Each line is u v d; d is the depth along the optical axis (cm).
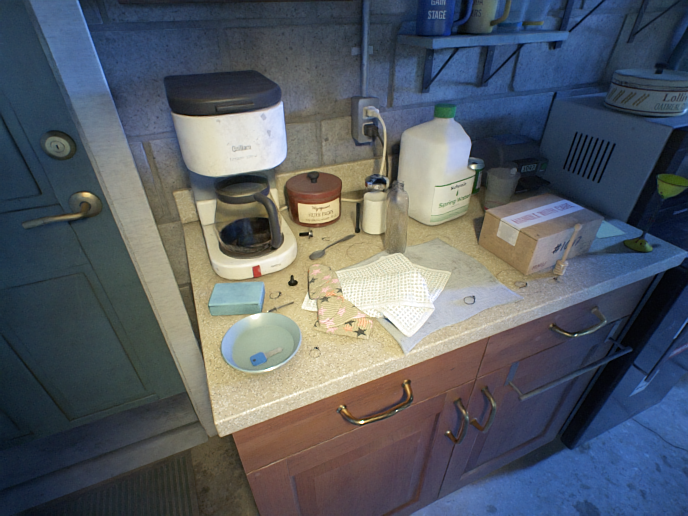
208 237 78.7
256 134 58.4
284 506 74.6
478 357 73.0
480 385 80.4
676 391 155.1
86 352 109.4
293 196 86.0
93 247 93.9
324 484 76.6
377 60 90.9
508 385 87.9
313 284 67.7
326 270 70.9
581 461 132.2
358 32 85.7
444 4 78.2
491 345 72.4
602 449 135.6
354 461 76.4
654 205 91.9
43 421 116.3
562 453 134.6
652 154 87.5
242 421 50.3
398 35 88.7
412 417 75.8
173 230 93.7
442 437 87.7
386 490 92.1
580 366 101.1
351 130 97.3
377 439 76.5
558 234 70.4
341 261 78.0
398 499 99.1
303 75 86.0
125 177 81.1
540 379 92.7
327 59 86.2
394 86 96.3
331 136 96.8
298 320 63.7
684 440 138.0
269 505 71.8
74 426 122.3
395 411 62.3
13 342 99.8
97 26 67.9
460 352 69.0
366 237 85.7
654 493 123.4
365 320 62.5
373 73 92.3
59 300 97.9
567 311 77.6
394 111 100.2
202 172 60.1
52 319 100.0
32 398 110.3
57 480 128.3
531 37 87.1
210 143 56.6
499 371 80.3
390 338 60.1
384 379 63.6
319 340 59.9
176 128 58.3
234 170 60.2
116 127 75.4
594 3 106.6
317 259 78.7
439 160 79.6
